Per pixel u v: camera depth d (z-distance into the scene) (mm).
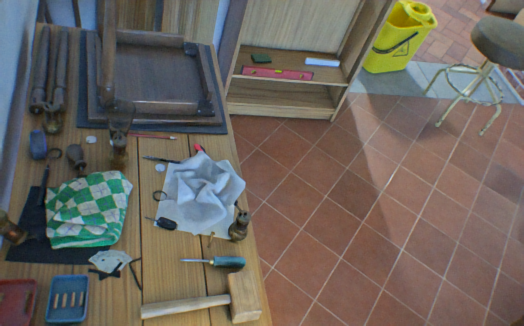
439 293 2525
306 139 3022
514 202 3163
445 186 3085
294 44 3021
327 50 3113
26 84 1869
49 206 1328
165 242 1375
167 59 1860
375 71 3702
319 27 2961
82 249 1296
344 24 2983
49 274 1233
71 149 1437
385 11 2619
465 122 3617
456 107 3716
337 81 2961
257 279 1377
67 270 1251
